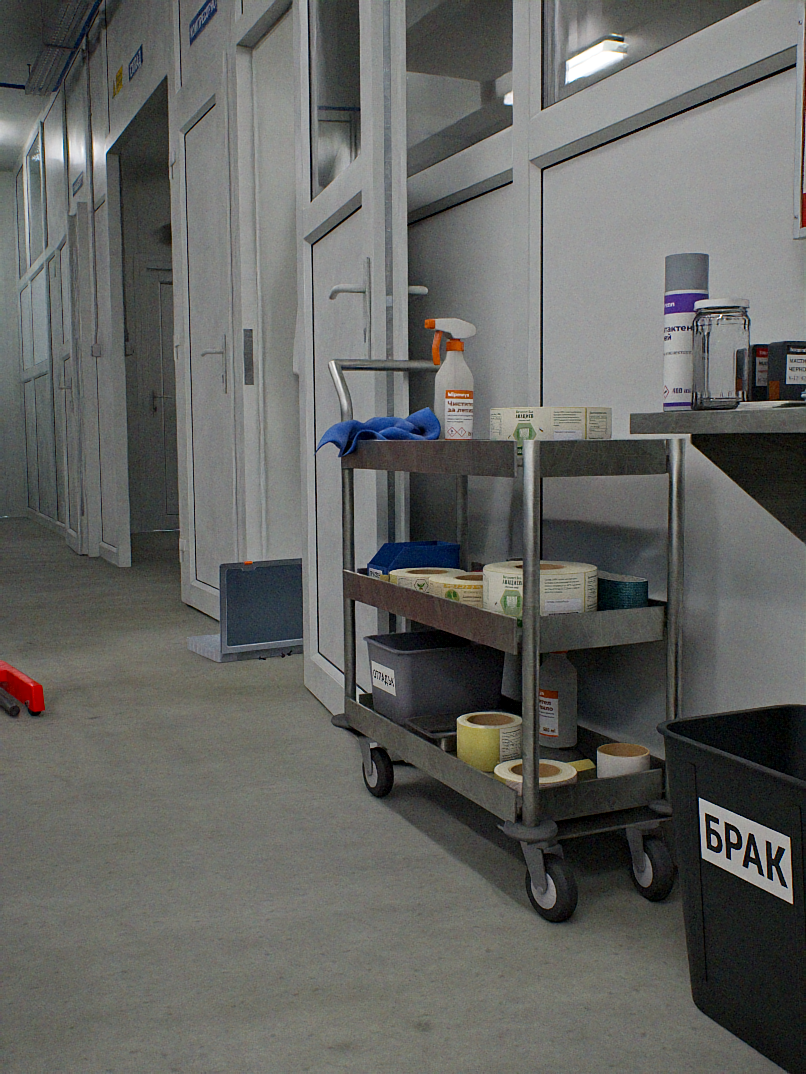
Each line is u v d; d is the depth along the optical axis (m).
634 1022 1.415
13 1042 1.380
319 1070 1.314
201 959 1.596
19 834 2.107
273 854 1.995
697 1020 1.418
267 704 3.115
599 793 1.742
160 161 8.699
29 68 7.492
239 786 2.385
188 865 1.947
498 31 2.805
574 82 2.247
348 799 2.294
